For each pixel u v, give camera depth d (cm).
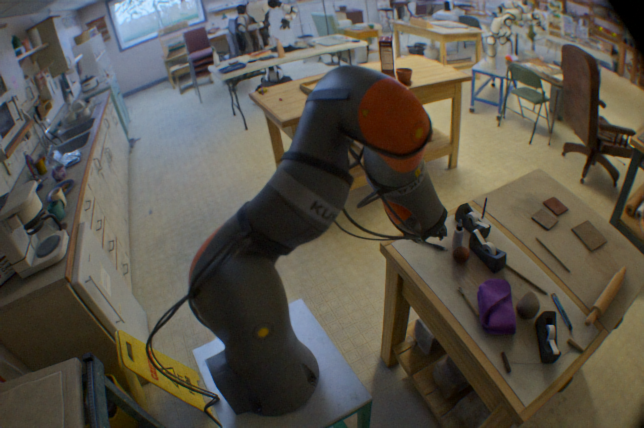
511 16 269.3
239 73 357.1
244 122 403.5
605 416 113.6
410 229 84.3
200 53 476.8
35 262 135.2
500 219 124.1
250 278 61.5
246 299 60.1
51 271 135.2
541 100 274.5
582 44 398.2
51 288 130.9
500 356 85.7
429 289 108.6
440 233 110.0
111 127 341.6
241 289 60.4
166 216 310.0
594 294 89.0
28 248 135.4
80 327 148.8
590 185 242.5
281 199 59.3
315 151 59.1
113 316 163.7
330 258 239.9
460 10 524.0
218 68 386.9
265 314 61.0
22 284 132.8
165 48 620.8
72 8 443.1
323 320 205.4
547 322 84.6
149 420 131.3
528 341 86.2
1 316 126.9
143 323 210.6
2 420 87.7
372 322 198.0
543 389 74.1
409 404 158.0
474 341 91.7
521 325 90.6
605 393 122.7
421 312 123.8
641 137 137.8
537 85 268.8
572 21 536.1
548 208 122.6
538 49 592.6
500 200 131.8
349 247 244.1
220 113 468.5
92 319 148.9
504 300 95.8
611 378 126.9
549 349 78.4
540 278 100.5
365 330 195.1
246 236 62.6
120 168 330.6
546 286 97.6
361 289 216.6
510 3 296.8
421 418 151.0
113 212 253.9
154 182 360.7
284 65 598.6
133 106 603.1
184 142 419.8
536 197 129.0
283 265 242.7
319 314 209.0
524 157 287.6
